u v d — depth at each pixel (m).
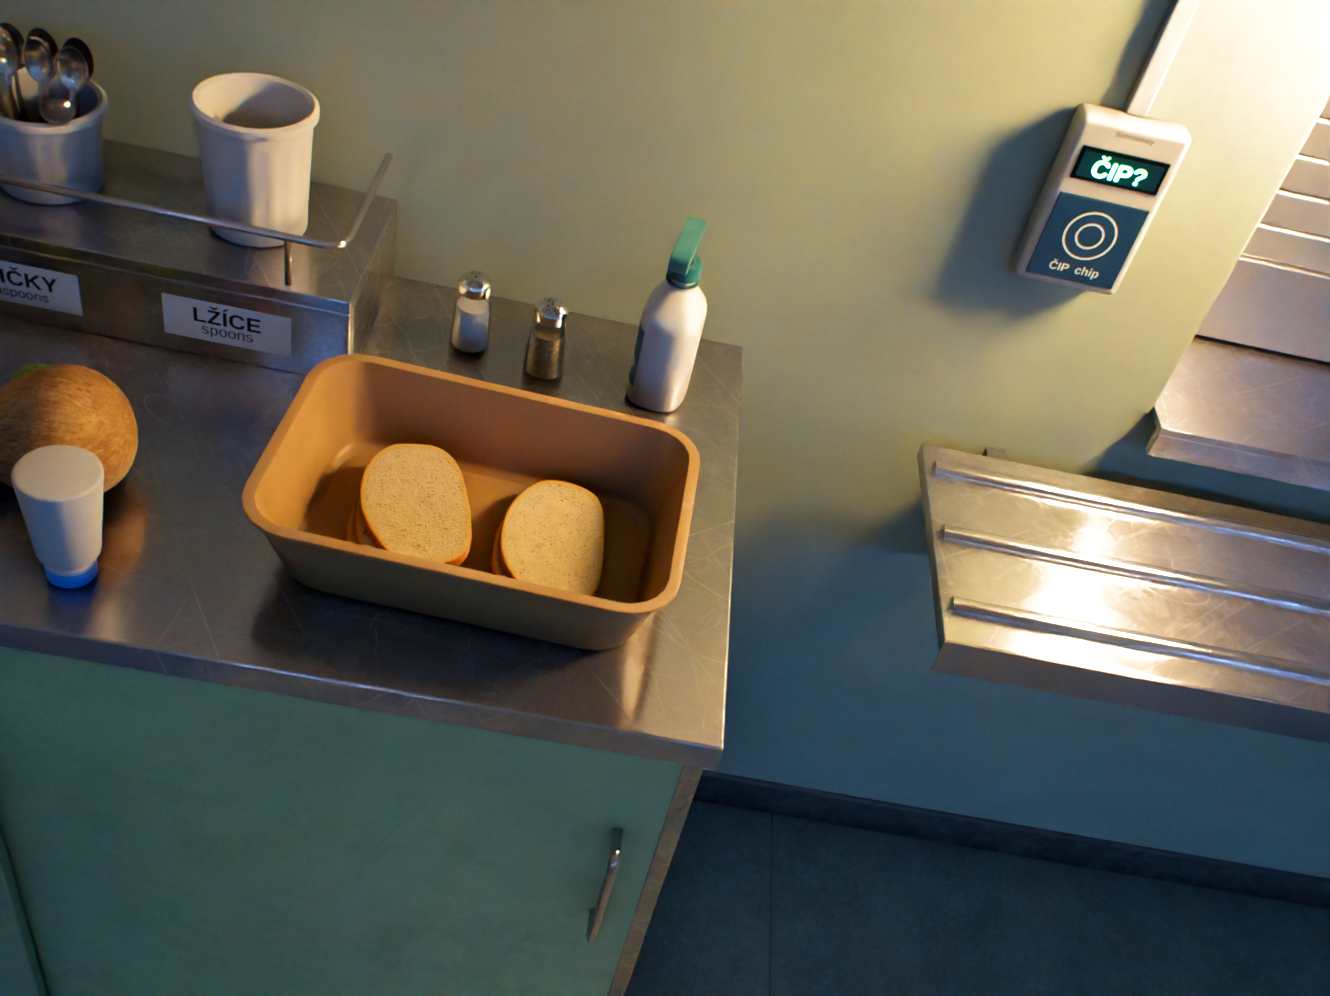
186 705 1.082
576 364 1.355
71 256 1.180
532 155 1.304
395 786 1.141
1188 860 2.037
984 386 1.460
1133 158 1.227
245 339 1.230
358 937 1.322
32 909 1.325
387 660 1.025
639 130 1.279
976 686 1.802
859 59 1.217
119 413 1.046
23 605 0.994
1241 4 1.162
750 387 1.481
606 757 1.095
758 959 1.836
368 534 1.079
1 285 1.205
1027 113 1.243
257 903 1.289
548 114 1.273
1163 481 1.536
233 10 1.223
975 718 1.848
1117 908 2.022
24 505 0.941
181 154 1.327
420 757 1.111
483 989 1.379
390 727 1.085
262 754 1.122
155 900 1.298
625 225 1.351
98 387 1.036
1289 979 1.990
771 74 1.232
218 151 1.160
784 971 1.830
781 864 1.957
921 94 1.236
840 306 1.401
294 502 1.088
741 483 1.579
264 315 1.210
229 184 1.179
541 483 1.170
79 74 1.174
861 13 1.188
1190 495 1.548
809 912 1.907
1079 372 1.439
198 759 1.132
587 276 1.395
